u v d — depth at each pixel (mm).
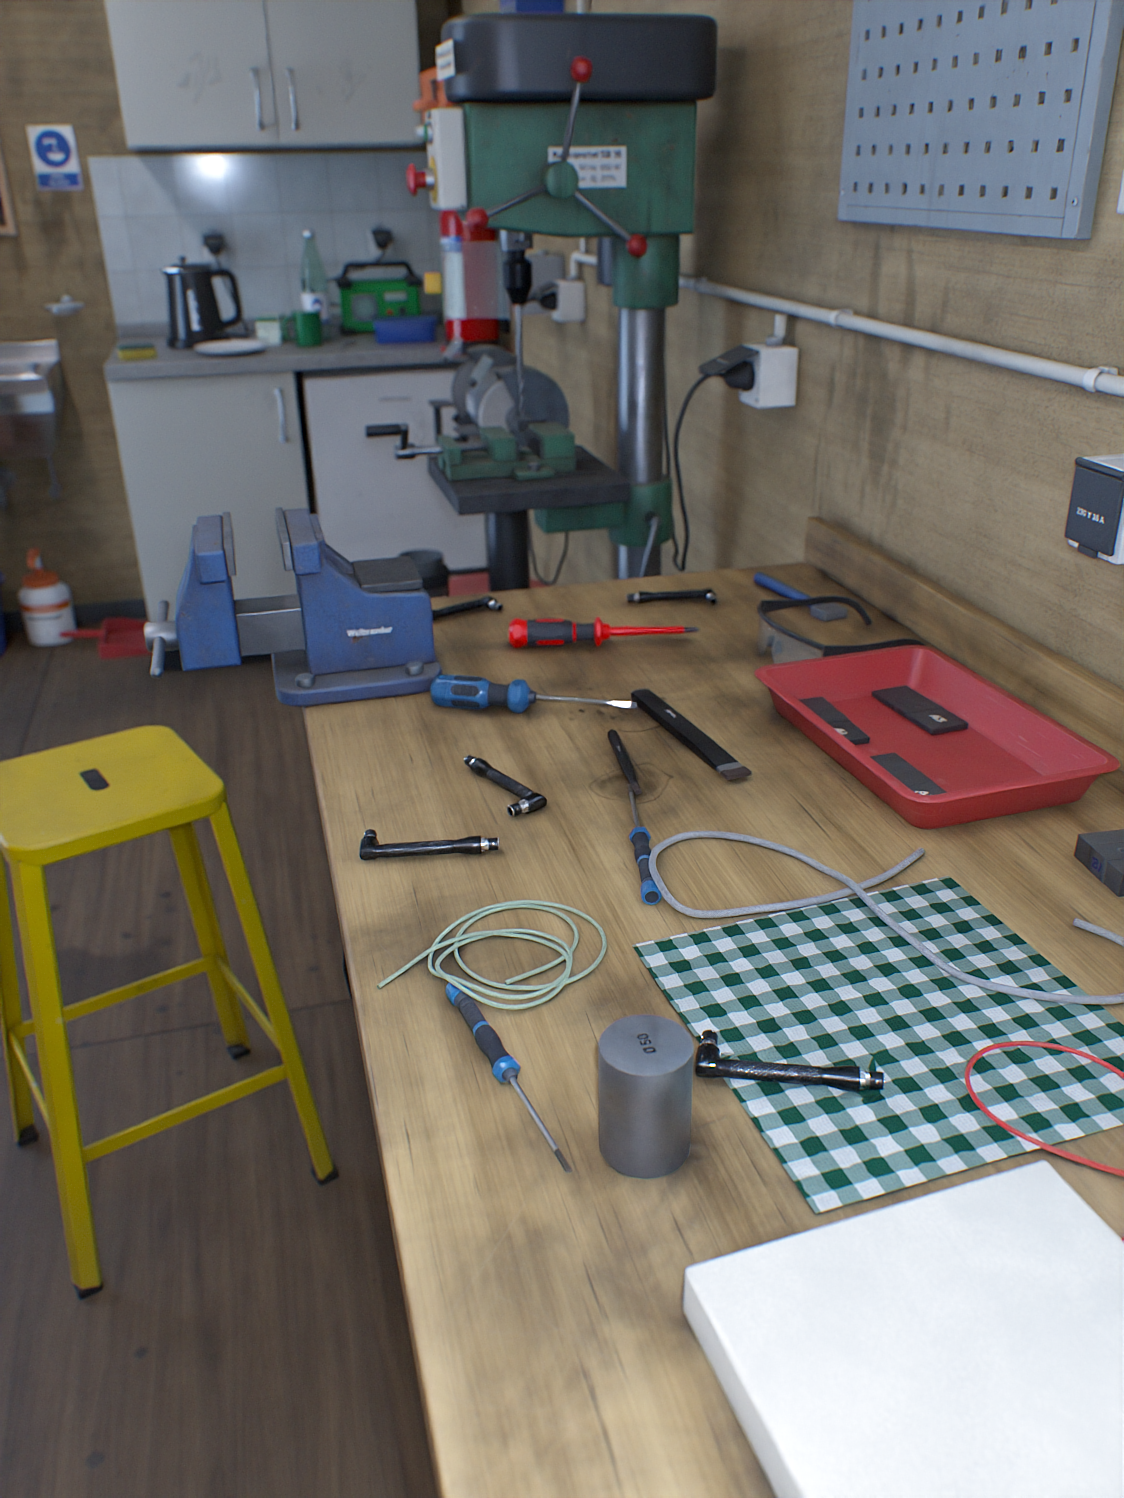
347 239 3790
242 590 3586
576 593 1531
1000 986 785
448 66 1618
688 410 2074
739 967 816
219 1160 1868
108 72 3460
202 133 3302
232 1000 2032
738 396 1859
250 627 1233
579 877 924
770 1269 559
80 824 1487
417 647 1261
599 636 1347
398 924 870
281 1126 1932
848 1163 655
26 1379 1534
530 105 1633
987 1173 649
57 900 2539
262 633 1238
